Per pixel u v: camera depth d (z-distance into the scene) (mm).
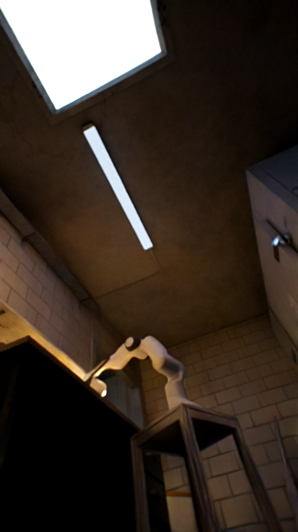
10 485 1449
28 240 2402
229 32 1926
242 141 2365
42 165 2262
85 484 1457
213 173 2506
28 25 1976
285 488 2745
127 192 2503
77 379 1164
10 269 2056
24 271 2216
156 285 3296
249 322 3948
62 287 2723
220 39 1936
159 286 3314
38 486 1548
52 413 1296
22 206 2455
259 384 3360
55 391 1183
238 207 2769
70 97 2221
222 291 3524
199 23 1875
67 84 2170
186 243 2960
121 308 3464
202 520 1012
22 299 2052
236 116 2235
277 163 2068
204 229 2878
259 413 3164
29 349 985
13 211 2220
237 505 2781
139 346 1892
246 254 3181
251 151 2431
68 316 2612
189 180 2515
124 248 2888
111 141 2218
